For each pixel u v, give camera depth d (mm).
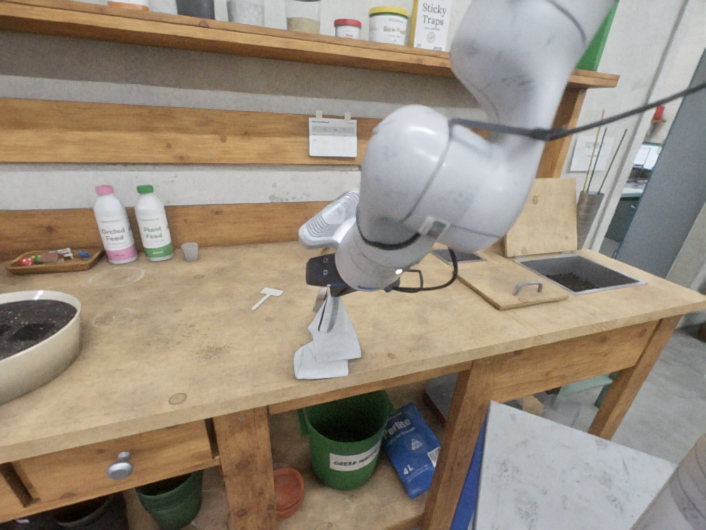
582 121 1324
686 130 2213
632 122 1414
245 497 653
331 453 969
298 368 552
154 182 927
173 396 498
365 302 776
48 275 811
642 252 2528
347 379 564
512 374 790
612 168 1492
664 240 2388
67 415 458
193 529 945
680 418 1638
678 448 1481
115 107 811
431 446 1126
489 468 439
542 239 1106
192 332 639
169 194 952
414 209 195
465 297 824
